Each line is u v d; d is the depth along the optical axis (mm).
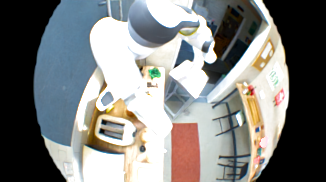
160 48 832
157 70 950
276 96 457
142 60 962
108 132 474
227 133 1518
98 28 128
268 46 454
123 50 165
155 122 142
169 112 1552
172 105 1761
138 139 587
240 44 2318
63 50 91
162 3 104
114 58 152
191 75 905
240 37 2089
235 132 1423
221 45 4153
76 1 65
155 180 417
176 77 933
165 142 1359
